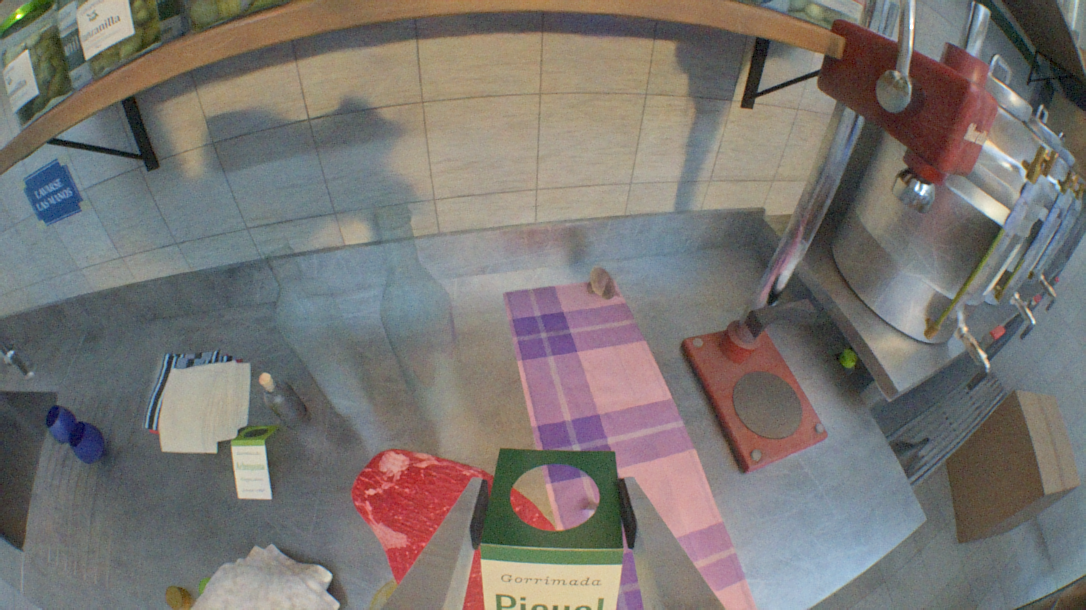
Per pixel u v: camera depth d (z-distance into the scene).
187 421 0.419
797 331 0.611
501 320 0.615
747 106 0.552
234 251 0.545
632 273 0.699
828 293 0.582
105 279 0.486
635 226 0.677
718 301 0.657
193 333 0.556
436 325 0.603
